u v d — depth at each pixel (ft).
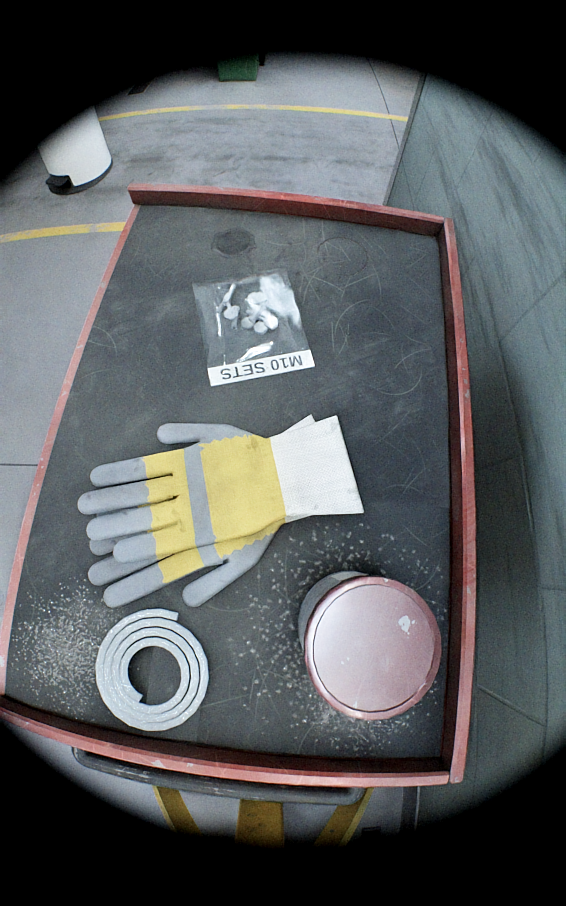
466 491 1.128
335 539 1.142
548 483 1.698
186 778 1.092
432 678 0.770
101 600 1.046
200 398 1.257
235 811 3.027
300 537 1.138
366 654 0.783
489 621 2.146
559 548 1.598
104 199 5.222
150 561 1.066
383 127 6.199
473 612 1.020
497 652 2.027
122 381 1.260
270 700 0.994
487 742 1.983
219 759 0.889
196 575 1.086
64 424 1.201
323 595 0.847
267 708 0.987
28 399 4.163
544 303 1.701
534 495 1.802
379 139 6.048
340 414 1.269
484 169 2.126
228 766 0.868
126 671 0.991
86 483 1.147
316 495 1.109
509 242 1.955
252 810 1.733
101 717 0.945
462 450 1.175
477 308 2.365
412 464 1.230
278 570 1.105
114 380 1.259
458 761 0.891
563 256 1.532
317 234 1.514
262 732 0.965
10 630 1.005
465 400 1.223
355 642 0.790
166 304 1.365
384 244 1.520
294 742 0.962
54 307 4.569
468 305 2.485
